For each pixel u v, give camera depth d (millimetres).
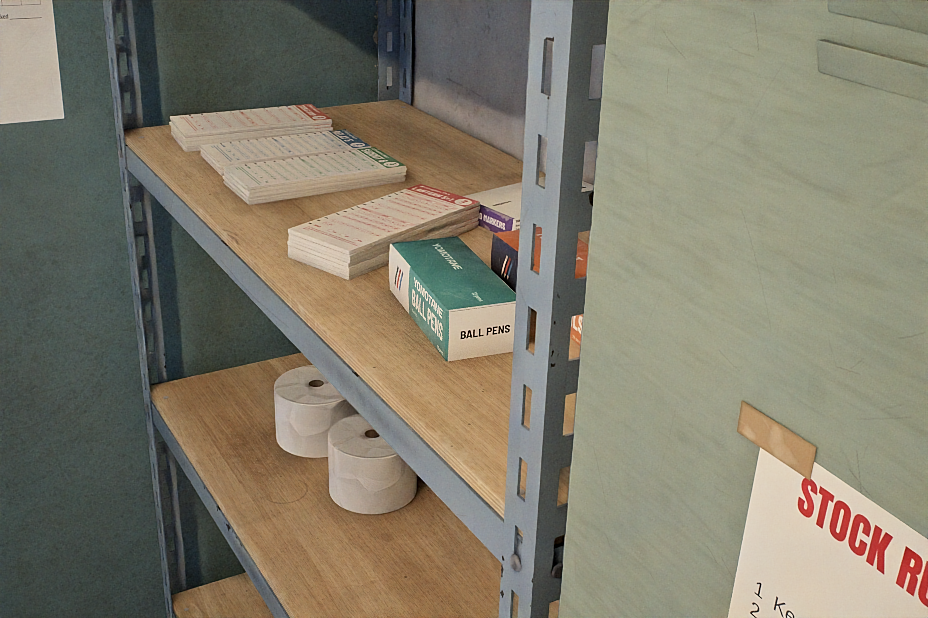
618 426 578
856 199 414
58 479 1661
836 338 436
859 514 442
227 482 1400
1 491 1623
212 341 1702
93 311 1588
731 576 520
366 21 1627
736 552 514
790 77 431
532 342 926
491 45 1415
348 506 1347
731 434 501
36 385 1588
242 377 1650
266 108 1483
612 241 552
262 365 1686
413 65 1610
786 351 461
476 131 1489
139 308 1538
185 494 1782
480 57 1444
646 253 530
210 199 1223
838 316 433
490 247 1117
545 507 671
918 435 410
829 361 441
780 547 486
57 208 1507
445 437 786
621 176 536
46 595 1726
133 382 1662
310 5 1576
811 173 431
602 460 597
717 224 483
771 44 436
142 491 1741
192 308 1664
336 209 1205
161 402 1577
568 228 597
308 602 1198
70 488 1676
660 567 569
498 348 902
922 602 422
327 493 1385
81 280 1562
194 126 1396
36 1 1394
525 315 639
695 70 477
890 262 406
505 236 1034
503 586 728
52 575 1718
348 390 910
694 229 497
